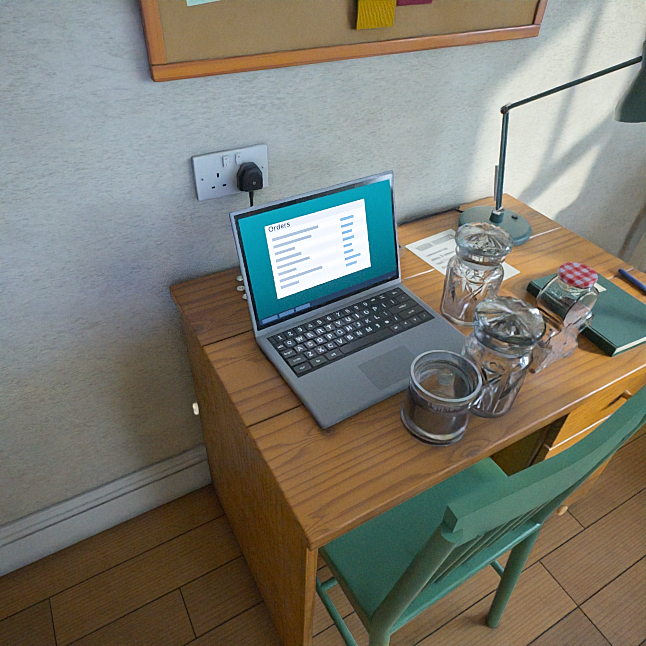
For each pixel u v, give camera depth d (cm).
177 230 100.0
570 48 123.4
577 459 59.2
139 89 81.9
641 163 170.2
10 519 123.5
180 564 134.6
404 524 97.1
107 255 95.9
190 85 85.4
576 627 126.5
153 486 140.0
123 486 135.0
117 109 82.0
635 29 130.7
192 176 95.0
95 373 110.5
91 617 124.5
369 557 92.1
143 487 138.2
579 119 140.8
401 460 74.4
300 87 95.2
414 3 94.5
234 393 82.9
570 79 129.7
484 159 131.4
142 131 85.9
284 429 77.8
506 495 55.4
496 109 123.1
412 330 93.5
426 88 109.4
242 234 83.2
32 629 122.1
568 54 124.2
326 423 77.1
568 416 94.6
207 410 116.1
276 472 72.2
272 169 102.4
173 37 78.8
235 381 84.8
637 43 134.2
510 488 56.1
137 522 142.7
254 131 95.8
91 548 136.9
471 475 105.5
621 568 137.8
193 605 127.2
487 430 79.0
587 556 139.9
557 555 139.8
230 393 82.8
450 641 123.2
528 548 103.7
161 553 136.5
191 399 130.1
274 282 89.0
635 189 178.3
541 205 156.0
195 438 139.9
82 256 93.6
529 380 87.2
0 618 123.7
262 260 86.5
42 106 76.8
